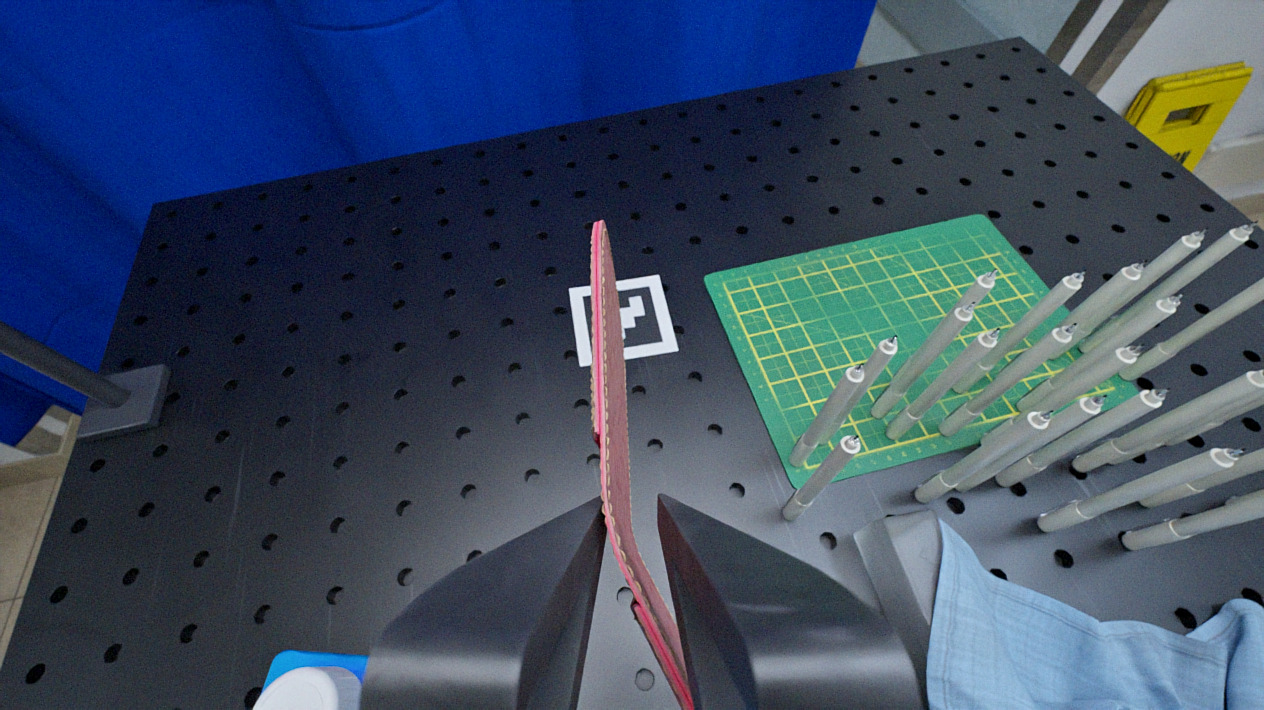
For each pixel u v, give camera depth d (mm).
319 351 486
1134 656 329
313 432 443
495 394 454
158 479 428
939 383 340
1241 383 285
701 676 98
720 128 629
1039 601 341
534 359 471
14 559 1229
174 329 508
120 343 502
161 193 784
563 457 421
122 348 499
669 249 532
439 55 731
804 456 385
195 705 344
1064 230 520
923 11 1582
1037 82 646
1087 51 1003
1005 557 367
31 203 834
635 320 487
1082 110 614
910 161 583
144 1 674
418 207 582
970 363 312
